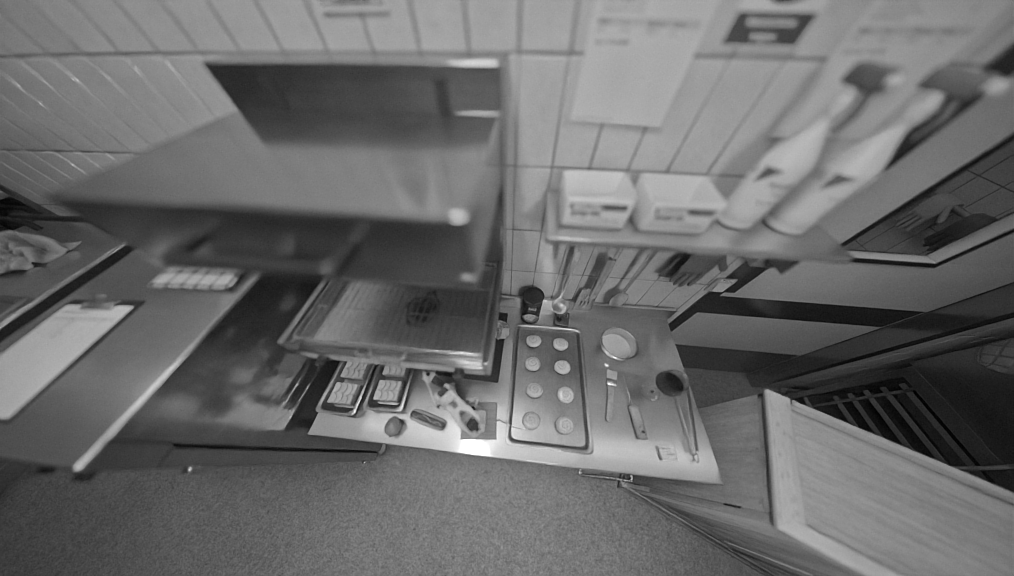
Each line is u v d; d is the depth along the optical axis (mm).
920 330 1055
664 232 532
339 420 858
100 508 1400
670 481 1074
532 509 1395
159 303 621
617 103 484
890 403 1316
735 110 475
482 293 748
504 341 1041
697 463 776
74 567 1255
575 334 1055
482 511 1391
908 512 644
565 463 779
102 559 1274
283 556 1283
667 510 1343
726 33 391
